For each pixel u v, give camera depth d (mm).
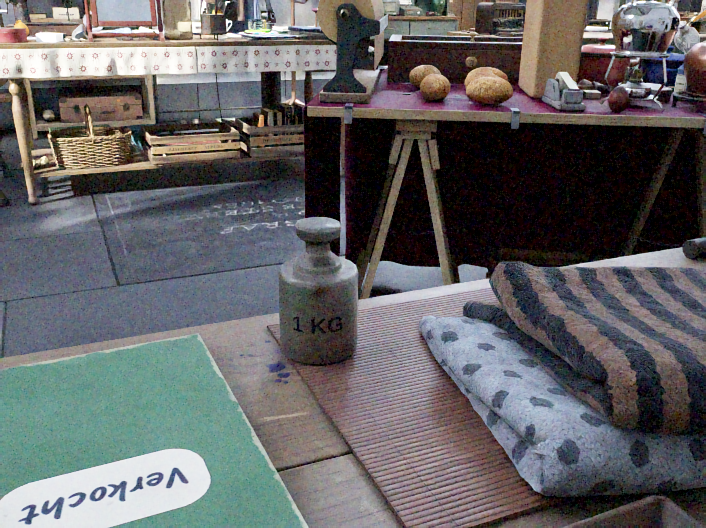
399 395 416
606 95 1747
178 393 402
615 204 2397
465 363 400
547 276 425
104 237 2981
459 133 2327
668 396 315
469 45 1885
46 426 369
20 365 448
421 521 317
